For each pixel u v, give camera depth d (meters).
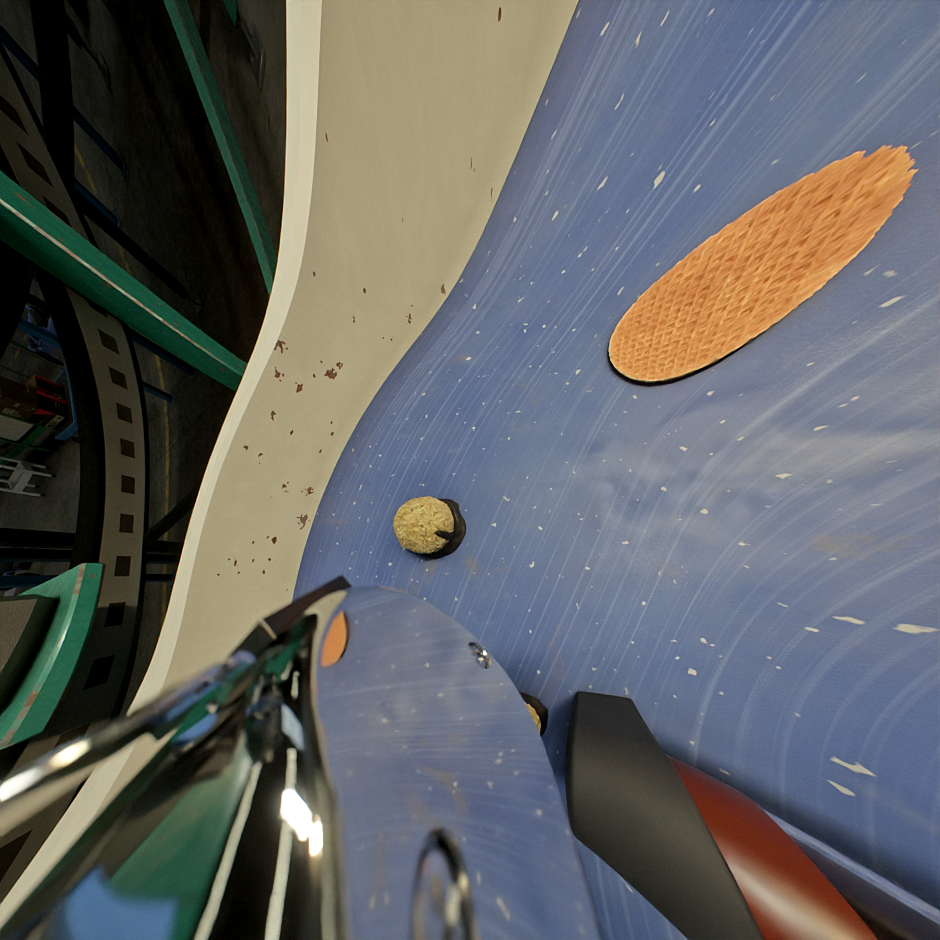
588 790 0.112
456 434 0.264
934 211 0.164
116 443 0.570
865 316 0.161
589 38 0.253
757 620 0.153
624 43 0.240
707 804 0.108
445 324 0.290
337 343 0.267
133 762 0.250
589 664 0.190
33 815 0.413
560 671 0.199
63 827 0.244
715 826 0.105
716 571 0.161
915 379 0.152
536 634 0.212
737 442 0.166
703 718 0.157
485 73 0.250
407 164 0.242
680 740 0.160
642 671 0.173
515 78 0.259
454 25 0.237
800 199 0.178
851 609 0.145
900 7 0.185
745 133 0.198
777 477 0.158
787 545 0.152
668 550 0.175
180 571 0.254
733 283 0.179
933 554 0.142
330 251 0.234
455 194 0.262
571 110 0.252
